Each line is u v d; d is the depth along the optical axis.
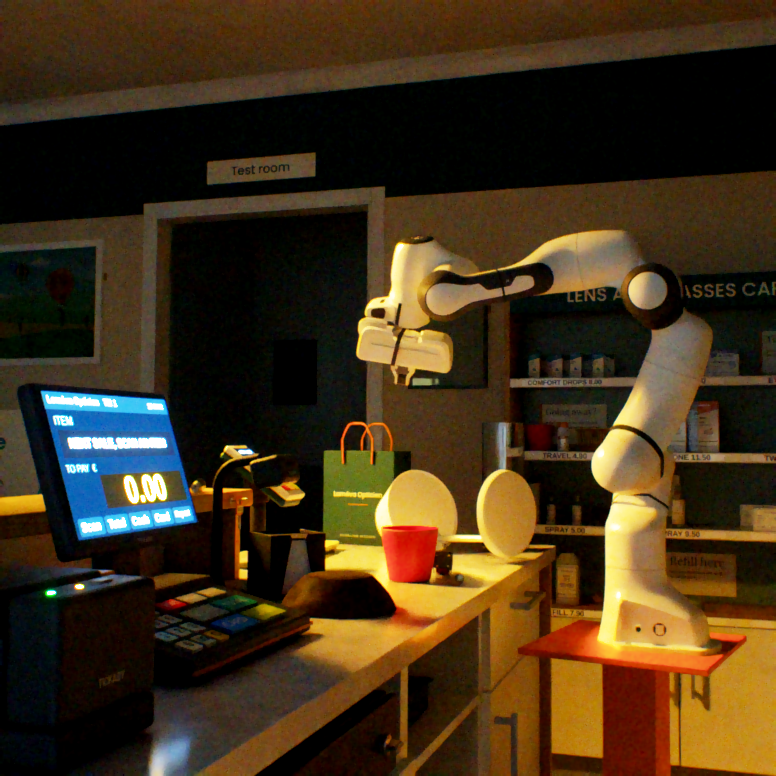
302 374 6.778
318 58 4.063
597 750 3.451
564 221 3.900
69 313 4.553
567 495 3.822
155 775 0.784
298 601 1.501
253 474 1.596
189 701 1.004
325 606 1.478
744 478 3.635
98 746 0.825
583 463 3.811
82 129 4.589
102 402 1.279
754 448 3.630
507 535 2.155
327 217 6.788
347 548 2.408
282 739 0.944
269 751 0.917
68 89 4.445
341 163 4.195
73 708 0.794
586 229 3.873
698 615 1.846
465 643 1.953
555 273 1.918
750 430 3.638
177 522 1.352
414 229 4.083
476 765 1.934
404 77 4.111
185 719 0.940
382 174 4.137
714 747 3.338
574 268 1.916
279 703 0.999
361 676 1.152
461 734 1.946
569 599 3.570
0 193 4.707
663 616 1.839
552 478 3.843
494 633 1.994
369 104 4.171
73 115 4.591
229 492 1.806
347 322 6.704
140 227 4.470
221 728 0.912
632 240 1.902
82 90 4.456
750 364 3.650
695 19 3.663
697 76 3.778
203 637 1.138
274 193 4.280
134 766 0.805
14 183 4.686
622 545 1.885
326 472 2.539
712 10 3.585
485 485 2.135
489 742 1.949
